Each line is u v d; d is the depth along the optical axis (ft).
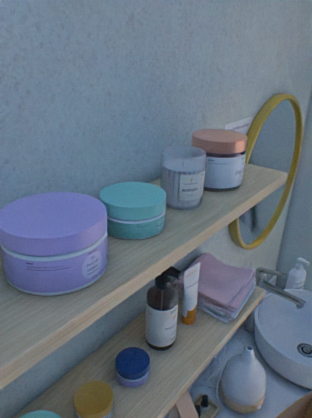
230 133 2.201
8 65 1.359
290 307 4.738
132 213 1.548
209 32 2.328
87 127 1.750
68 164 1.722
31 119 1.499
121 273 1.383
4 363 0.989
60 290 1.239
